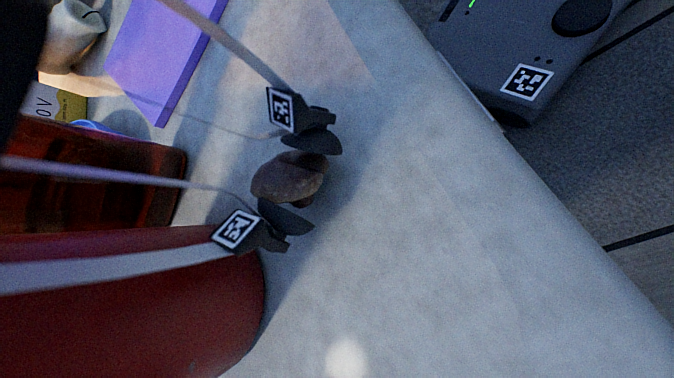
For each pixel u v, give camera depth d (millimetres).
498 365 130
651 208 544
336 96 198
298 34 226
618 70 597
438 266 147
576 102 619
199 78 286
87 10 398
